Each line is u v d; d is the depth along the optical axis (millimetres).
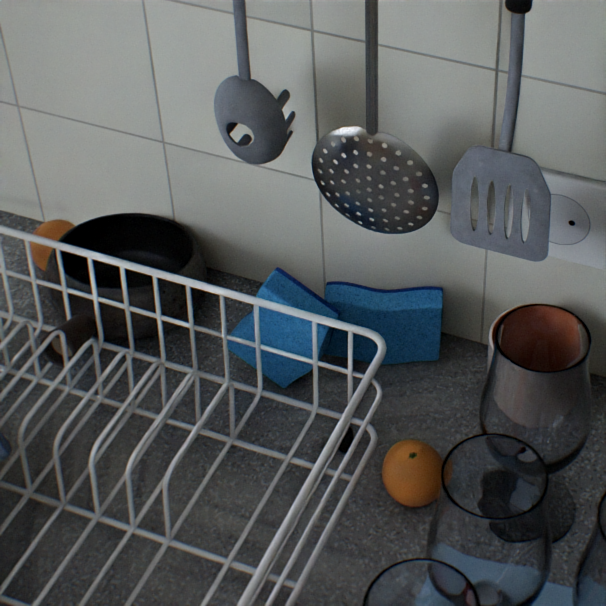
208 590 943
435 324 1083
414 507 1001
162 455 1039
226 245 1184
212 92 1074
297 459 1011
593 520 993
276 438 1054
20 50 1127
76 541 975
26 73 1142
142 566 958
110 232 1195
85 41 1092
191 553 967
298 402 1052
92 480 936
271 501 1005
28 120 1179
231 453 1041
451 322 1136
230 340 1084
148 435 929
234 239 1175
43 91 1148
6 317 1128
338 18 980
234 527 986
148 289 1088
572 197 990
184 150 1128
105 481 1019
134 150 1152
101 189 1200
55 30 1097
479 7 928
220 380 1071
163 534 980
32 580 948
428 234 1082
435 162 1031
